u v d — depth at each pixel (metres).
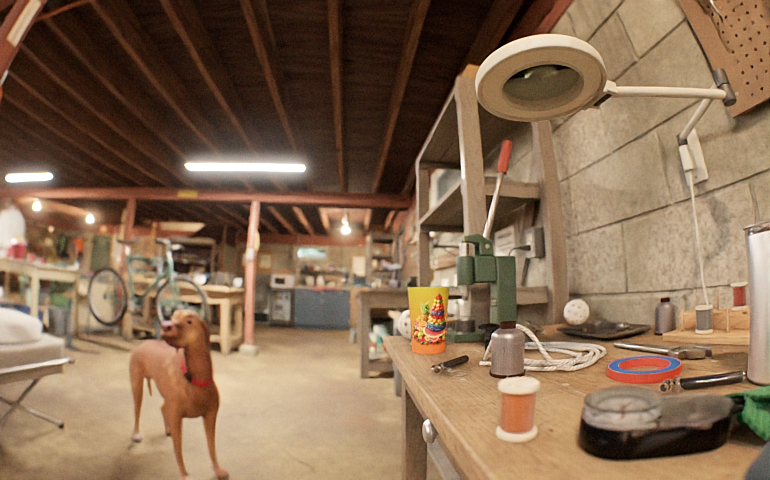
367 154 3.401
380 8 1.489
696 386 0.206
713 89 0.330
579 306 0.856
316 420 1.802
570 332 0.632
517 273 1.357
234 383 2.347
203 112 2.373
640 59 0.674
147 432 1.164
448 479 0.980
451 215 1.522
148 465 0.884
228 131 2.753
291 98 2.312
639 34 0.652
